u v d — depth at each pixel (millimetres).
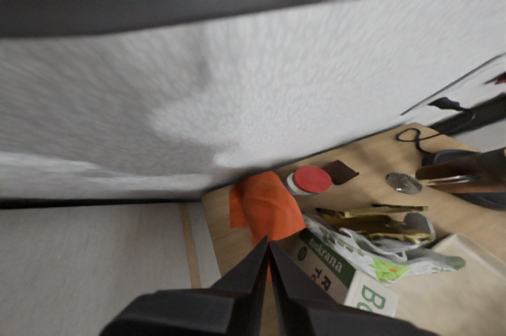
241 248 200
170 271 159
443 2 64
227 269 186
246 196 159
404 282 165
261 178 200
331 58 72
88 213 116
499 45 129
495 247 186
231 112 83
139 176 119
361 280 88
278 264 55
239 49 52
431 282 164
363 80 102
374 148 309
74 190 103
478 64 156
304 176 183
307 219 191
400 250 126
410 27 71
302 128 149
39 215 91
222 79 61
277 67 65
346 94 113
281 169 286
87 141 66
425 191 240
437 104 218
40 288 77
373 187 250
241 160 178
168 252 170
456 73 158
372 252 146
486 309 148
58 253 90
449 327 142
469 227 202
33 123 50
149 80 51
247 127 106
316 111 122
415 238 133
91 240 109
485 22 89
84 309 88
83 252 101
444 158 265
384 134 335
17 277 73
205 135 96
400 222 193
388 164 279
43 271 81
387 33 69
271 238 82
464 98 345
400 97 167
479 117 900
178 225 214
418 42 84
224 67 56
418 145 301
